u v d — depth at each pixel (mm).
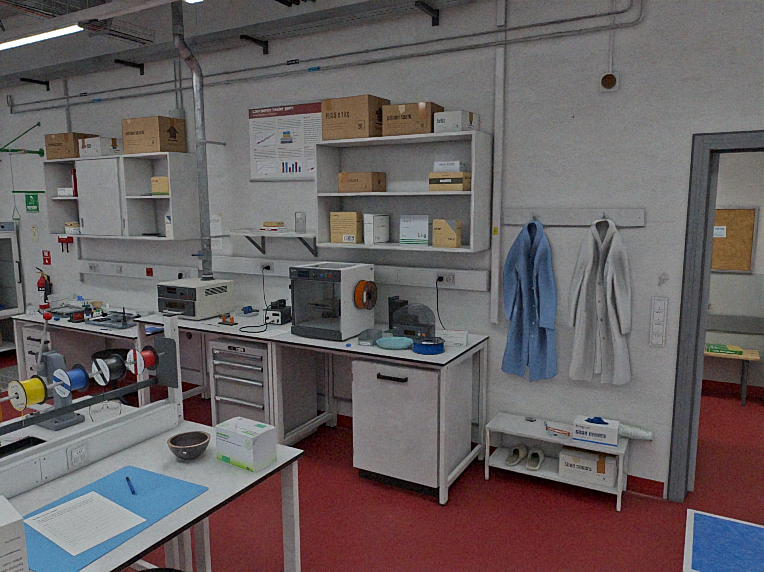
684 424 3418
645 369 3495
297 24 4040
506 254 3827
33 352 5443
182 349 5405
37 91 6102
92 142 5284
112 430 2121
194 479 1933
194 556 2991
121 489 1863
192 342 5325
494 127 3716
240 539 3139
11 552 1303
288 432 4283
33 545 1562
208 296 4558
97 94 5635
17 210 5943
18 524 1308
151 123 4869
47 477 1918
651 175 3340
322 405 4764
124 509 1739
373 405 3624
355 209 4328
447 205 3960
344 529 3228
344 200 4366
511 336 3774
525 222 3717
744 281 5264
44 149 6175
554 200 3628
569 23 3449
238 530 3225
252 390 4152
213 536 3169
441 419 3375
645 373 3498
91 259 6026
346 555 2991
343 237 4159
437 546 3063
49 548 1548
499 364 3953
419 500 3535
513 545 3068
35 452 1948
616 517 3331
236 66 4739
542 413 3849
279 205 4710
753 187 5137
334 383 4579
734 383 5410
